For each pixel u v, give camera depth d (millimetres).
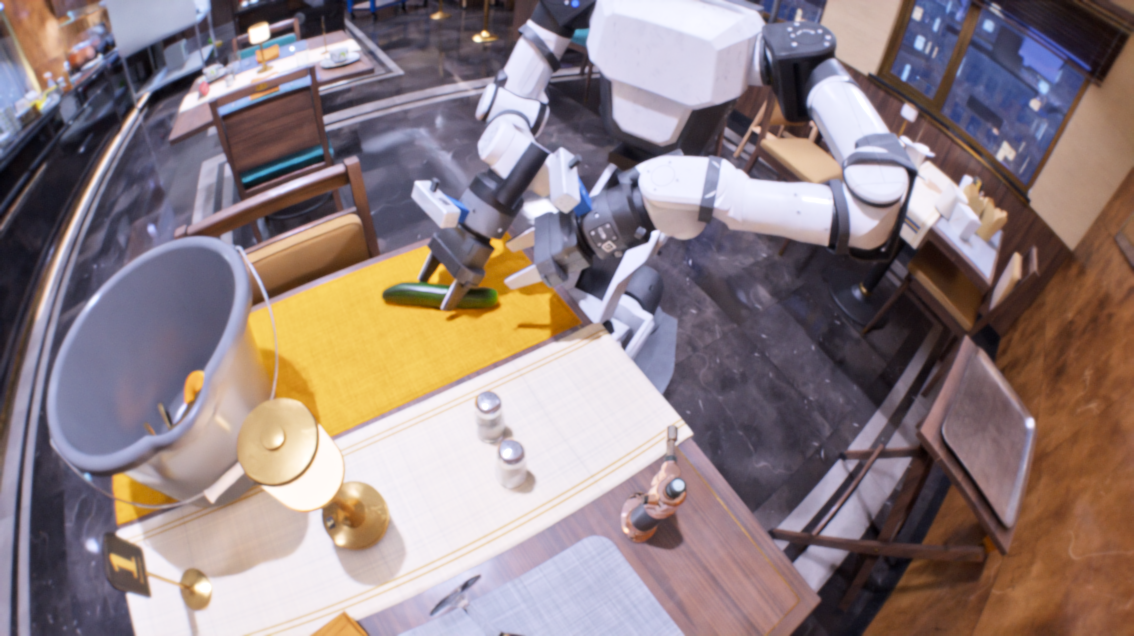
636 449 600
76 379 304
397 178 2225
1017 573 480
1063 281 1234
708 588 477
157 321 459
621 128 736
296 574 421
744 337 1762
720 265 2038
